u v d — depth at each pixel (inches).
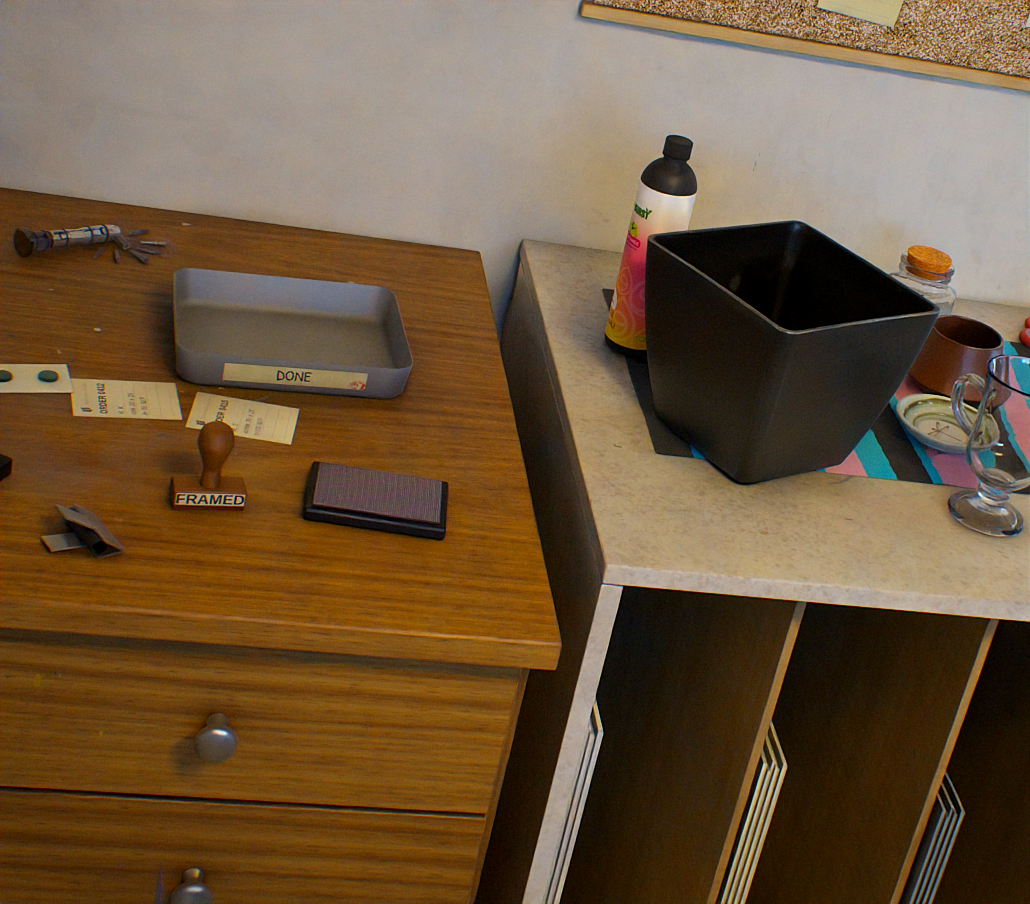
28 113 73.74
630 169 79.28
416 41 75.20
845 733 76.03
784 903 80.32
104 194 75.74
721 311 63.02
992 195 82.87
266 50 74.29
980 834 78.95
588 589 60.89
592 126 78.13
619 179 79.40
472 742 58.27
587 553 61.61
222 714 56.16
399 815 59.04
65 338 65.38
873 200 81.95
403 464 63.10
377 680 56.61
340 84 75.43
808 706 80.40
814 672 80.20
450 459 64.06
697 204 80.55
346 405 65.67
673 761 74.27
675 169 69.27
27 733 55.26
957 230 83.34
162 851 58.04
